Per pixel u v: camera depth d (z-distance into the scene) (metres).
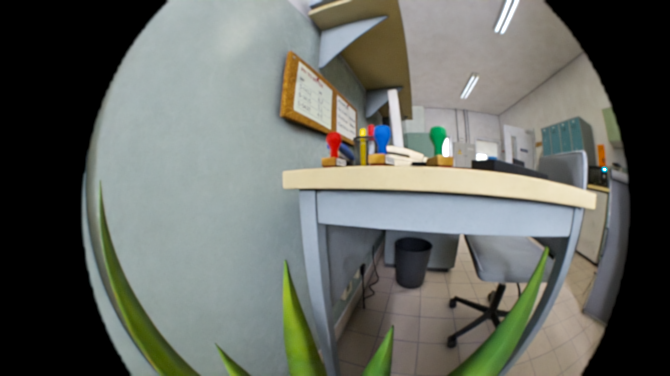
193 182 0.166
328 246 0.360
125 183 0.054
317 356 0.148
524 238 0.597
